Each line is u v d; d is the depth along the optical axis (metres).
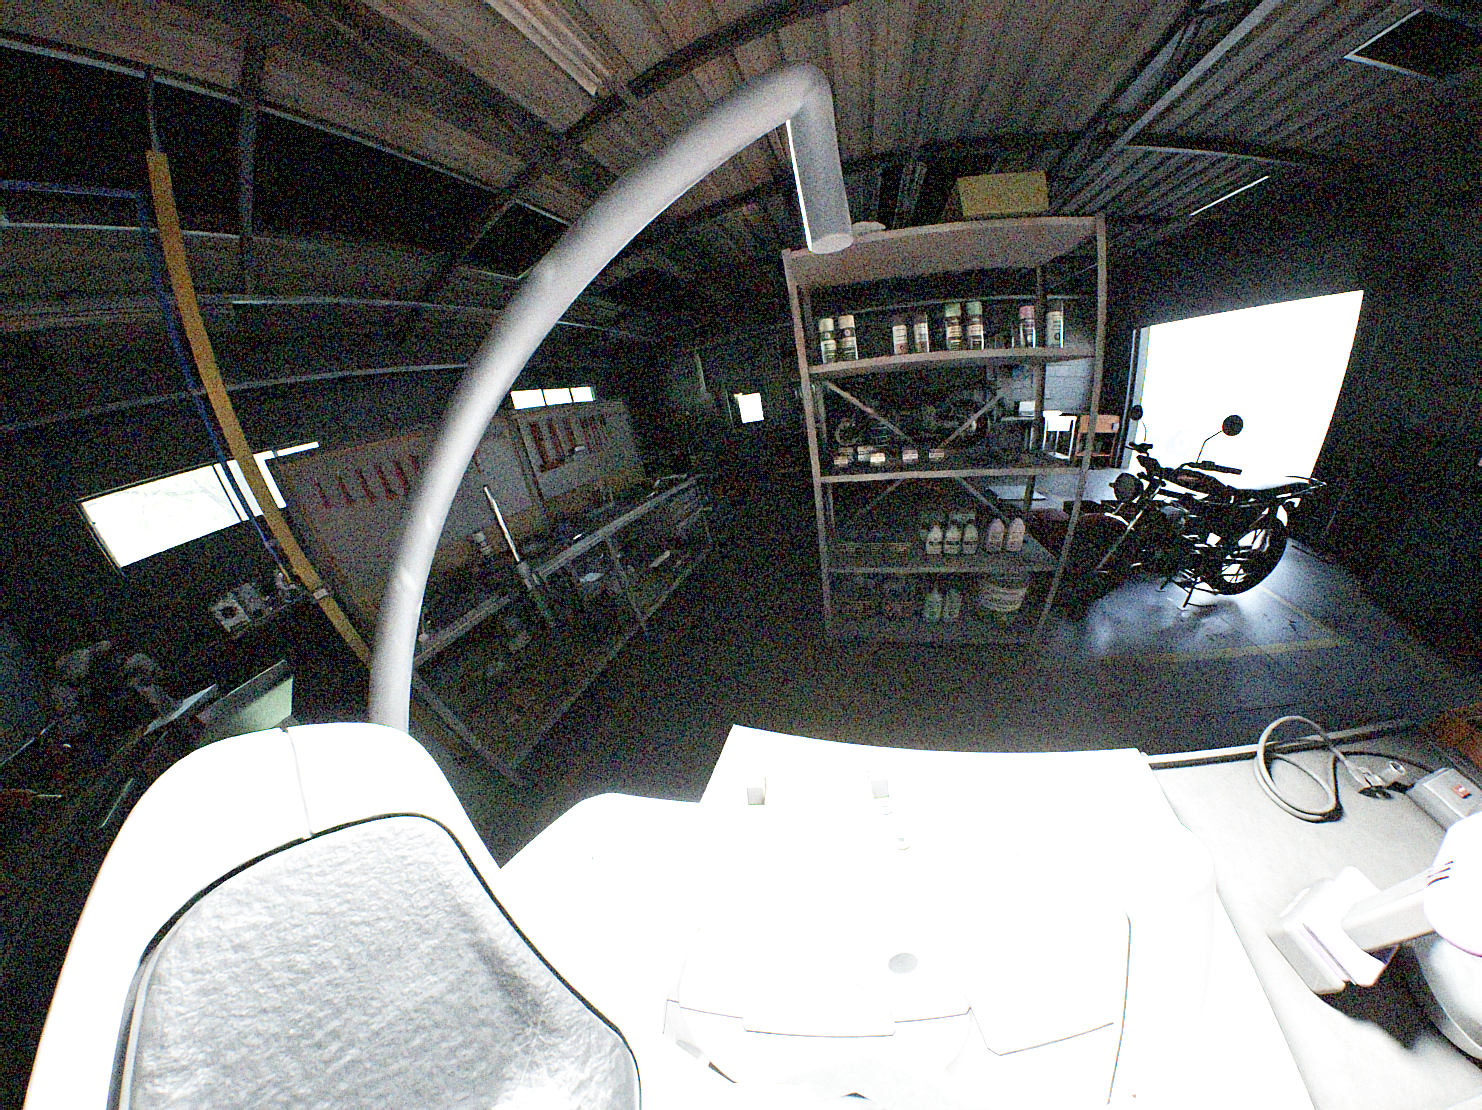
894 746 1.091
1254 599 0.945
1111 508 1.697
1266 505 0.748
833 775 0.124
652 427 6.800
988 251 0.837
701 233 2.407
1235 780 0.176
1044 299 0.953
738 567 2.823
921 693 1.294
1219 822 0.154
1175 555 1.074
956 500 3.372
